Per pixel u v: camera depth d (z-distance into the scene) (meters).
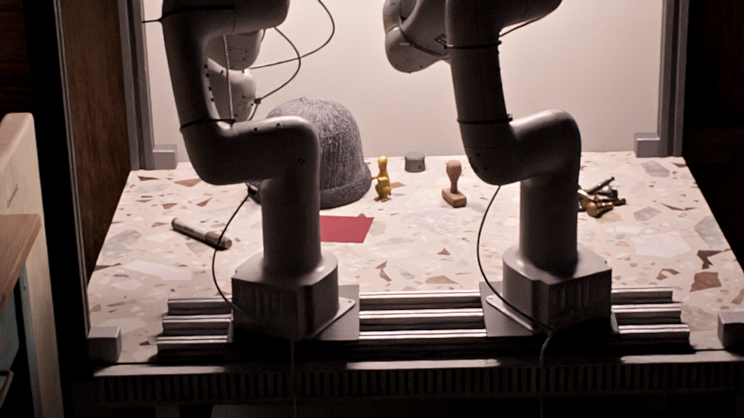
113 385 2.180
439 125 2.896
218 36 2.299
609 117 2.891
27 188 2.810
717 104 3.076
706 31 3.024
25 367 2.427
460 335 2.202
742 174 3.128
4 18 2.971
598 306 2.206
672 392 2.228
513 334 2.187
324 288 2.202
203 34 2.138
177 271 2.476
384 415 2.824
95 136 2.957
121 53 2.808
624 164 2.852
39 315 2.883
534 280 2.168
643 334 2.198
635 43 2.841
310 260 2.207
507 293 2.232
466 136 2.096
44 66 2.059
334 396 2.185
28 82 3.015
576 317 2.193
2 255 2.272
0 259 2.259
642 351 2.194
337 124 2.690
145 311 2.347
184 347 2.206
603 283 2.196
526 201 2.184
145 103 2.840
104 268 2.493
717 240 2.531
